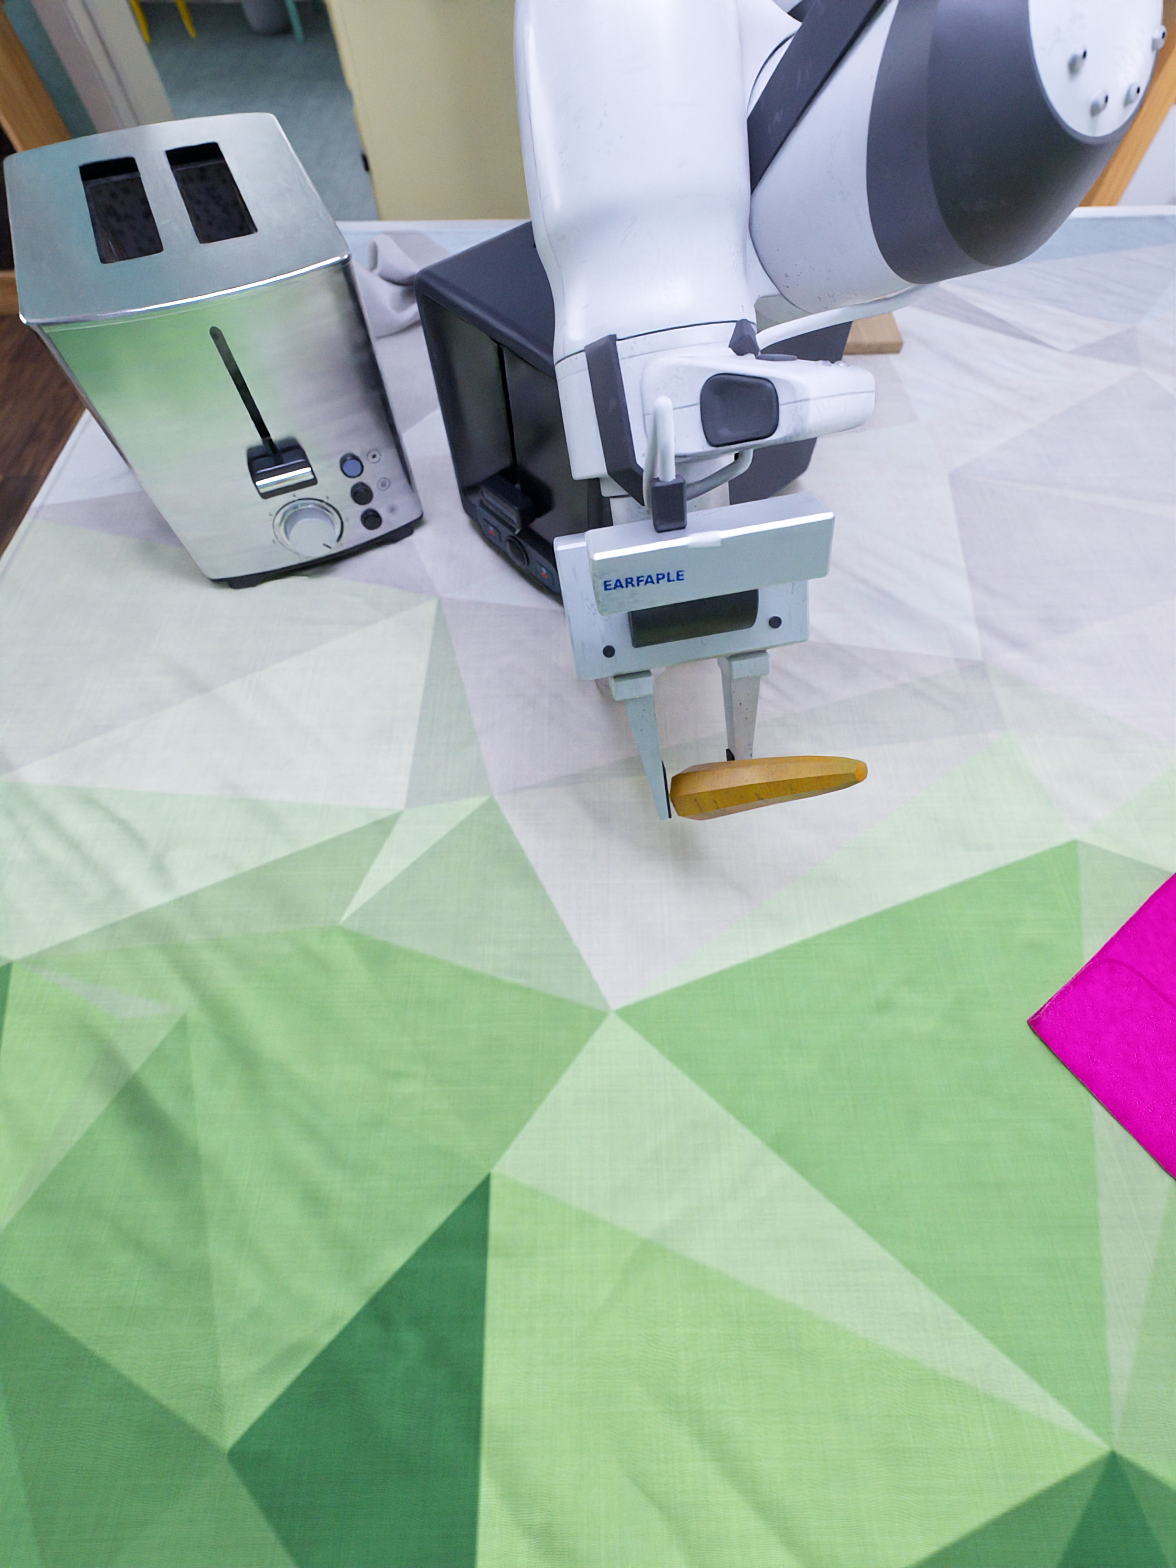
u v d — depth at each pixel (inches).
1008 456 24.89
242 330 16.11
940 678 20.07
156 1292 13.14
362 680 20.19
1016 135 8.17
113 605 21.69
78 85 81.09
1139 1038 15.06
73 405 80.06
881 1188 13.86
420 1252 13.39
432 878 17.15
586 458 11.40
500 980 15.91
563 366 11.05
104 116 83.43
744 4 9.95
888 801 18.11
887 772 18.54
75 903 16.91
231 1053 15.19
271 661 20.56
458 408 18.90
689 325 10.10
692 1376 12.47
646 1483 11.80
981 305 29.77
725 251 10.12
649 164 9.22
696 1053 15.11
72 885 17.14
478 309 15.60
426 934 16.46
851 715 19.46
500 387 16.82
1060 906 16.69
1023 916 16.57
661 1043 15.22
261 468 18.34
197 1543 11.51
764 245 11.08
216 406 17.17
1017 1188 13.85
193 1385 12.48
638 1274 13.20
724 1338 12.72
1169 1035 15.08
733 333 10.36
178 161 20.47
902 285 10.84
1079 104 8.05
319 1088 14.83
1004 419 25.94
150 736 19.28
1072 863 17.23
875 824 17.79
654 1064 15.01
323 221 16.90
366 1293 13.09
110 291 15.35
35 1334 12.86
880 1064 14.98
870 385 10.44
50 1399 12.41
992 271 31.12
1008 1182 13.90
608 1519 11.60
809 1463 11.91
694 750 18.93
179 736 19.27
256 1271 13.27
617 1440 12.06
